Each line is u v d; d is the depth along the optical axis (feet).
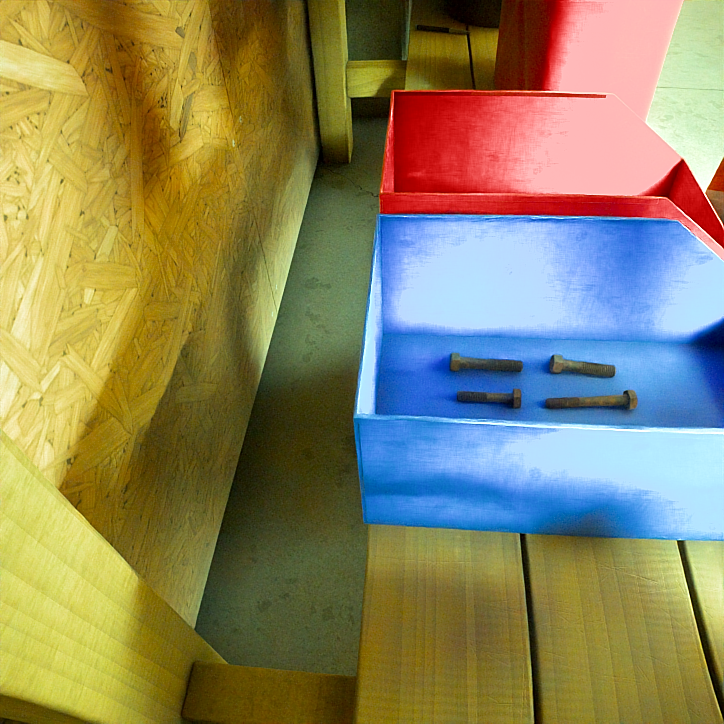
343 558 2.134
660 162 2.164
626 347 1.814
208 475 2.021
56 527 0.790
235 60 2.136
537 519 1.362
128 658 1.004
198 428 1.908
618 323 1.770
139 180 1.440
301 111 3.369
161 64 1.521
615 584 1.335
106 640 0.927
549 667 1.221
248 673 1.302
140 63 1.403
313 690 1.274
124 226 1.376
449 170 2.272
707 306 1.684
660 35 2.044
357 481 2.347
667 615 1.278
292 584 2.077
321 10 3.276
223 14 1.972
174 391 1.704
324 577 2.090
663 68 5.017
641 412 1.645
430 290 1.727
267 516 2.260
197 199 1.829
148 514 1.560
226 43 2.025
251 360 2.502
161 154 1.558
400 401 1.705
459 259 1.627
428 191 2.353
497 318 1.795
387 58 4.144
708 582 1.322
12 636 0.691
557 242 1.555
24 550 0.718
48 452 1.109
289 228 3.161
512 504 1.314
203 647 1.398
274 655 1.917
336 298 3.103
